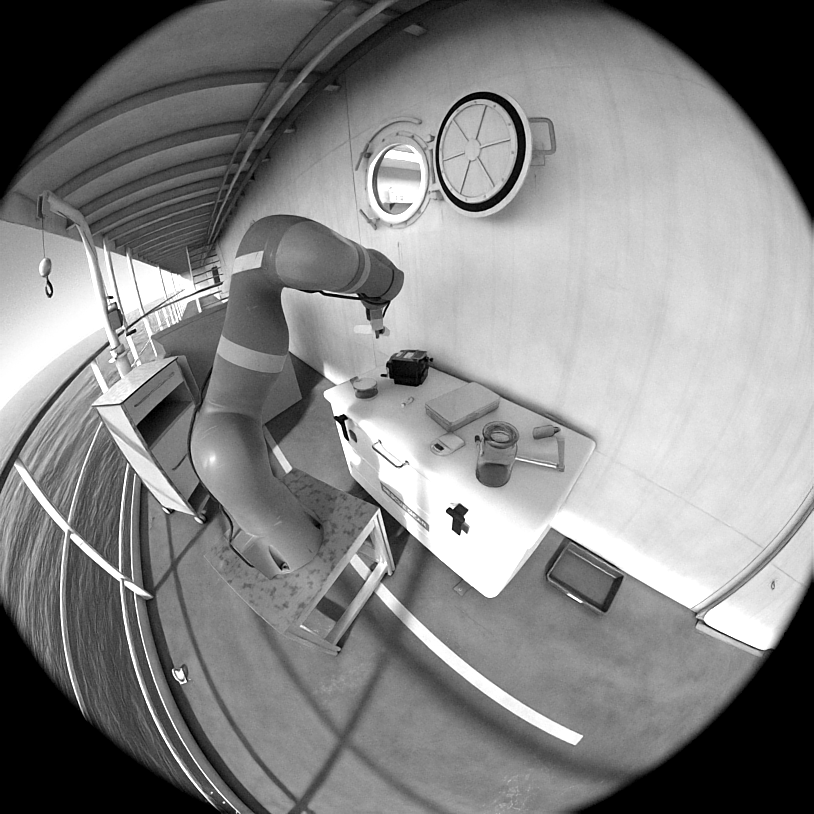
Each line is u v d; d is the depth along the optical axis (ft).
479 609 2.874
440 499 2.652
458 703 1.791
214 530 4.034
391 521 4.257
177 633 2.200
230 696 1.604
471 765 0.947
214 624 2.536
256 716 1.444
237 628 2.571
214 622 2.564
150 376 3.142
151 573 2.980
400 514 3.717
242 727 1.215
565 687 1.619
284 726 1.411
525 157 1.524
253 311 1.350
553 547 3.446
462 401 3.187
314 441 6.111
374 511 2.576
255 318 1.352
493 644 2.415
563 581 2.934
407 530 4.090
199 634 2.319
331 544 2.273
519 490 2.238
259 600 1.751
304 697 1.854
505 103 1.304
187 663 1.823
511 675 1.992
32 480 0.980
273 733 1.271
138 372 3.454
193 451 1.410
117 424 2.835
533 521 1.951
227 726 1.142
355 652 2.477
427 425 3.138
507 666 2.113
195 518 4.024
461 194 2.381
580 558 3.160
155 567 3.112
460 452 2.727
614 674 1.478
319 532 2.303
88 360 3.450
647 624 1.862
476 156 1.930
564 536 3.557
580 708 1.260
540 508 2.042
